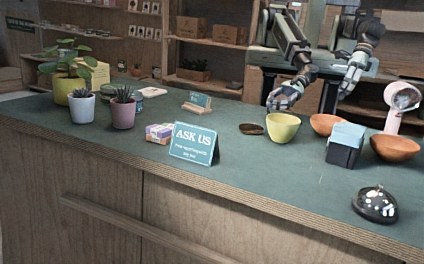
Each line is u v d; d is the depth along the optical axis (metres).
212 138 0.778
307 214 0.650
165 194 0.834
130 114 0.950
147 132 0.896
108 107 1.132
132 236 0.928
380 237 0.601
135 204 0.889
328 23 2.798
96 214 0.927
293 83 1.144
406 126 2.747
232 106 1.281
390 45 2.653
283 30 1.405
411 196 0.742
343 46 1.502
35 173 1.040
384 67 2.691
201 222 0.807
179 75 3.218
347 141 0.828
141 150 0.834
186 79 3.193
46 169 1.012
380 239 0.602
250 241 0.759
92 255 1.027
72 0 3.721
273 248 0.737
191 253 0.812
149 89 1.375
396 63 2.649
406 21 2.447
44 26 3.992
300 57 1.282
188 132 0.803
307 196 0.697
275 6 1.571
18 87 4.178
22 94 4.057
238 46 2.777
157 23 3.484
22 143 1.026
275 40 1.542
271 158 0.858
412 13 2.421
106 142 0.862
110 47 3.837
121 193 0.901
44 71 1.025
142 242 0.916
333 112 1.826
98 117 1.031
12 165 1.078
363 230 0.611
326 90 1.797
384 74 2.367
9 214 1.157
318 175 0.793
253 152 0.884
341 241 0.663
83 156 0.926
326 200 0.689
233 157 0.842
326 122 1.100
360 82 2.803
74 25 3.955
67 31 3.791
